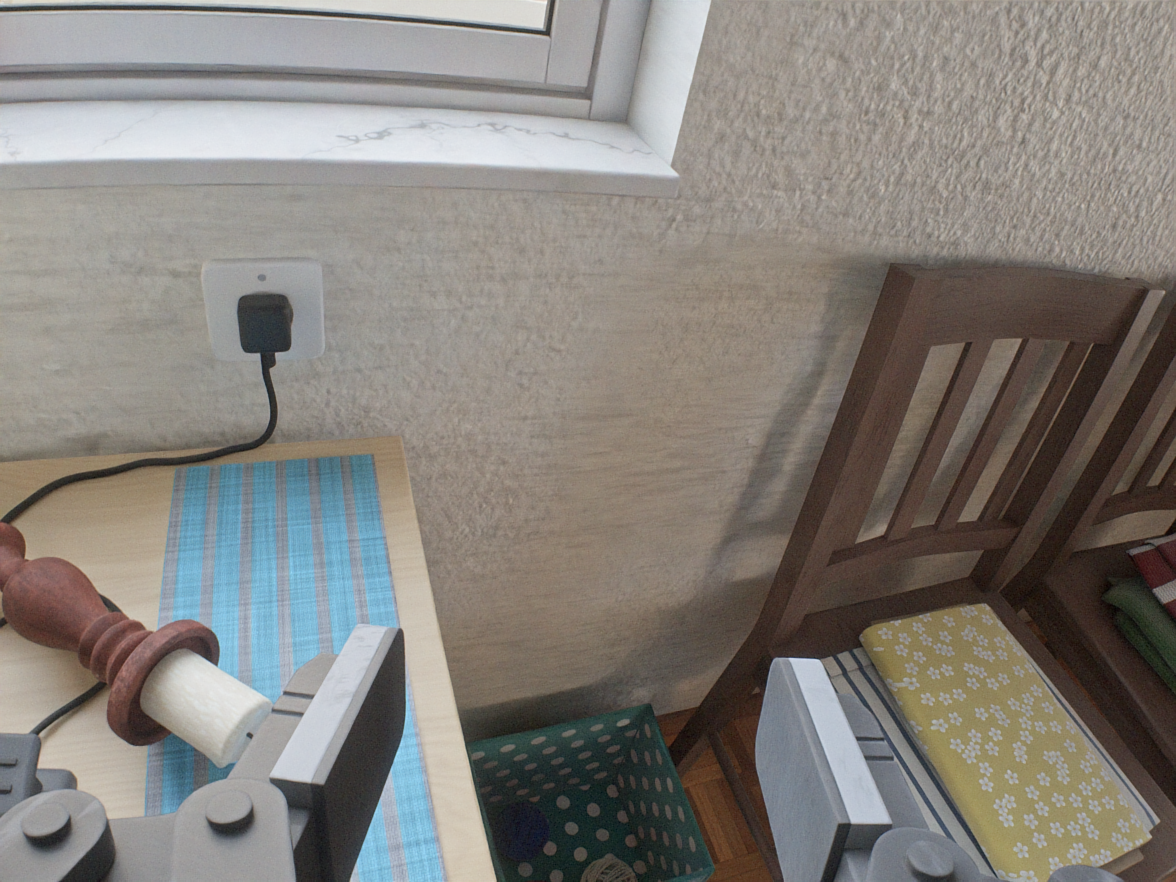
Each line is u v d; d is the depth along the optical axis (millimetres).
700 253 623
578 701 1083
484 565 806
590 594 906
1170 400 1084
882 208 651
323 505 533
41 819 66
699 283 644
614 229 582
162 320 511
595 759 1092
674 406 735
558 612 910
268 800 75
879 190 636
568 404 690
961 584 1008
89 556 460
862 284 705
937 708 780
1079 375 839
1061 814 695
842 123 580
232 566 476
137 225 461
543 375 658
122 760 367
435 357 609
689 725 1074
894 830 78
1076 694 885
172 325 516
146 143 431
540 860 1047
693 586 968
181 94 502
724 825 1141
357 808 94
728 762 1006
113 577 452
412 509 550
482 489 728
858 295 713
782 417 799
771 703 115
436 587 806
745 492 867
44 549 456
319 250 517
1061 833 678
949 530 905
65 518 478
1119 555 1124
